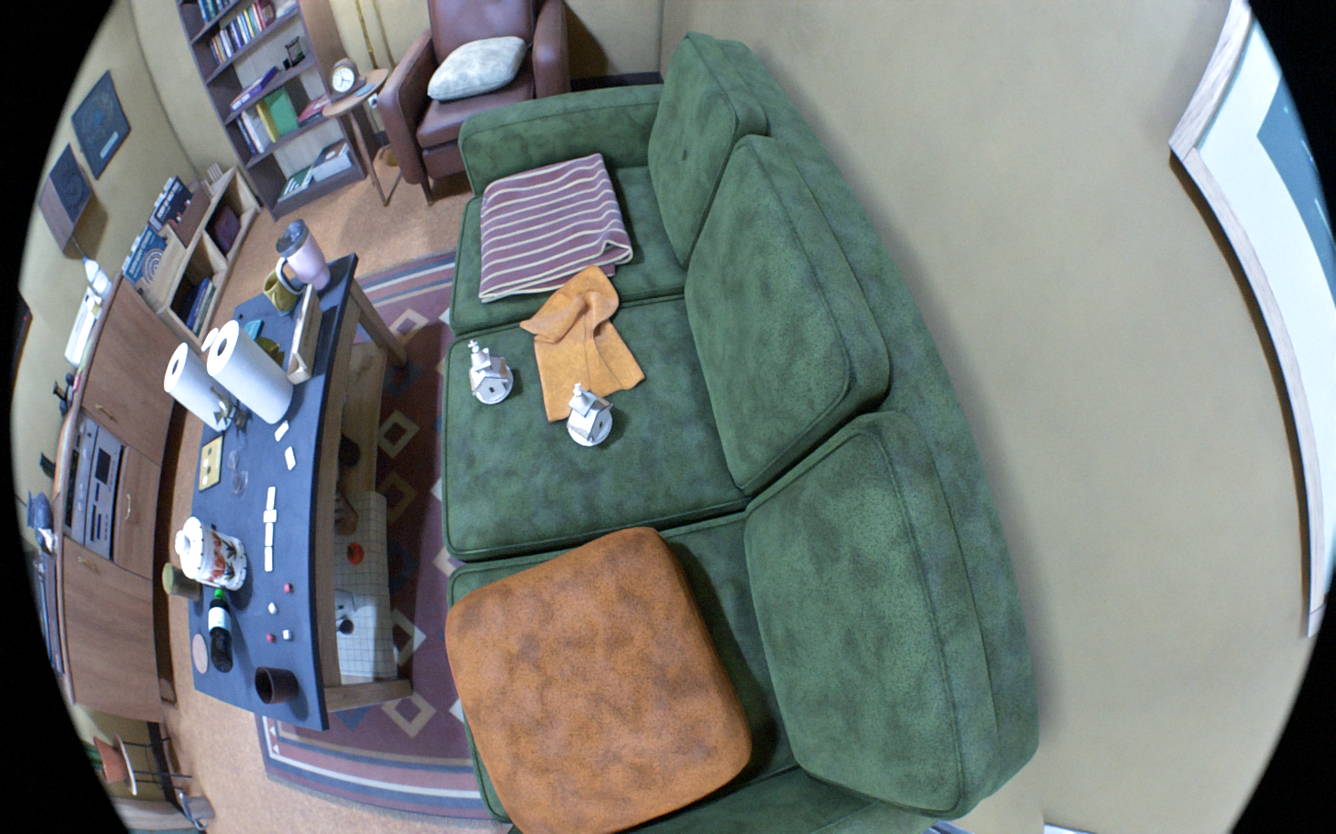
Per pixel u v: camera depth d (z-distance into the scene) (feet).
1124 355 0.817
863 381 1.478
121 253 1.861
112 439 1.592
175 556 2.638
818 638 1.590
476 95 4.320
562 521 2.416
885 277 1.797
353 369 3.697
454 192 5.471
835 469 1.541
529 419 2.657
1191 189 0.407
